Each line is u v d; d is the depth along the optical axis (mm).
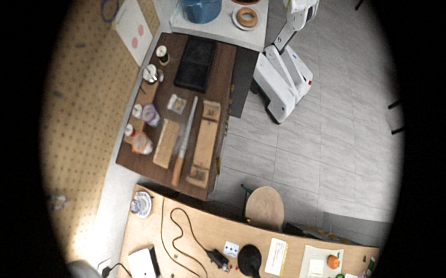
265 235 672
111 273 571
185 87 607
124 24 431
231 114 1582
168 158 541
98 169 439
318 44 1915
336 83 1763
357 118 1649
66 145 305
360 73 1833
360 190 1431
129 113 601
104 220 515
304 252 648
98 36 344
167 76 637
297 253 649
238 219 1376
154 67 599
